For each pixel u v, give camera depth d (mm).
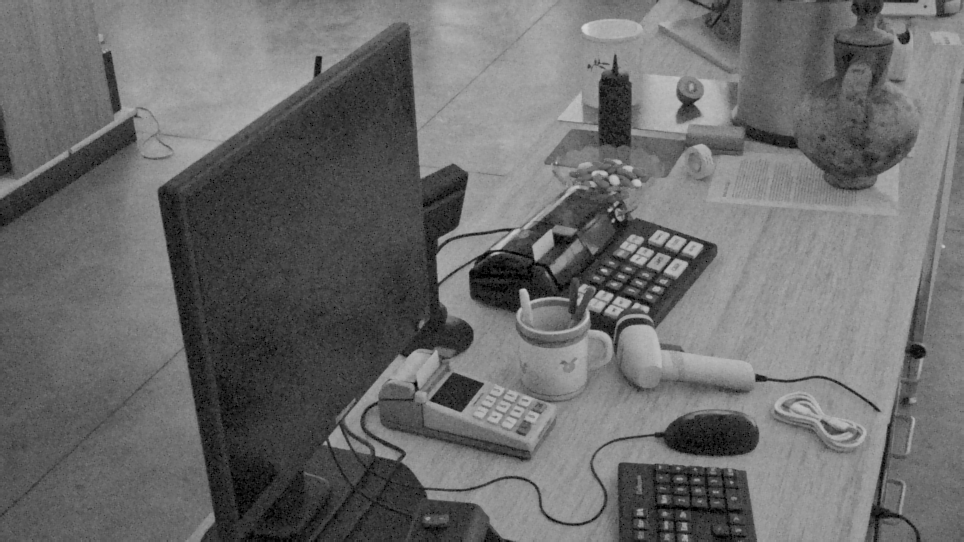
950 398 3280
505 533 1440
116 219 4387
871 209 2090
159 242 4224
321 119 1224
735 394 1655
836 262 1944
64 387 3498
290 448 1262
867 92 2005
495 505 1483
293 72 5571
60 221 4392
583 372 1655
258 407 1194
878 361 1707
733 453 1540
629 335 1667
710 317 1822
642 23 2949
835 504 1459
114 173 4722
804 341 1757
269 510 1429
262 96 5337
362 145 1309
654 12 3014
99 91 4738
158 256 4139
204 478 3124
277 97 5320
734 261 1960
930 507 2918
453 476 1533
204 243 1073
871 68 2050
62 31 4506
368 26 6073
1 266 4125
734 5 2750
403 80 1375
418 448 1584
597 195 1976
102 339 3707
